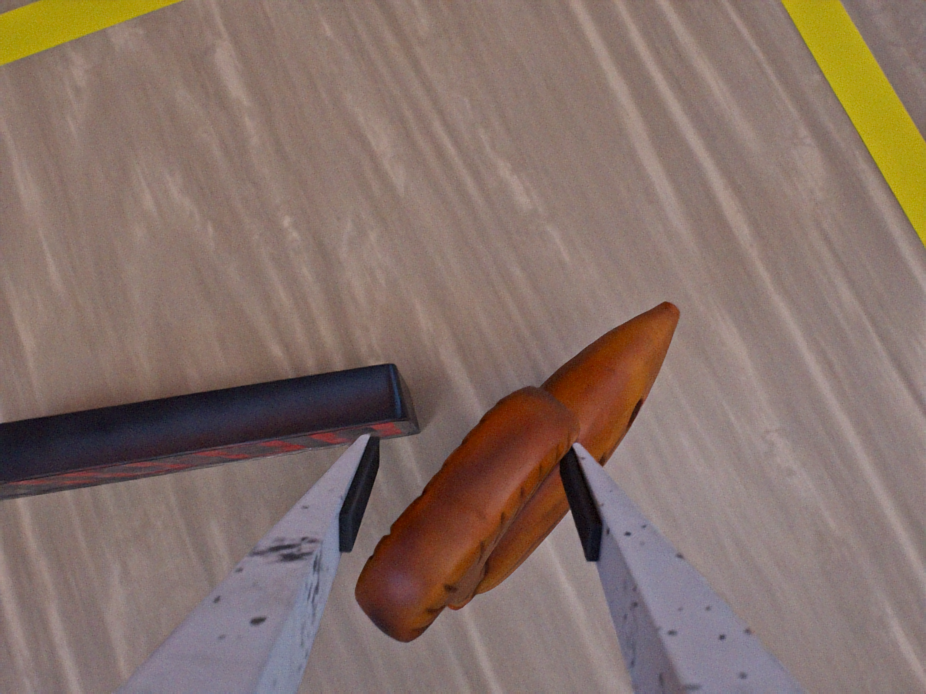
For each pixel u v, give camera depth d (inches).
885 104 10.59
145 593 9.03
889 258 10.09
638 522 3.75
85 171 10.25
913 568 9.19
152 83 10.56
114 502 9.27
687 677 2.47
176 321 9.79
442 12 10.87
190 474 9.35
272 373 9.65
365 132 10.43
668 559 3.34
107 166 10.27
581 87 10.62
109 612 8.98
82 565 9.10
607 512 3.86
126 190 10.20
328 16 10.83
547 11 10.89
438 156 10.36
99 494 9.29
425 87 10.59
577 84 10.63
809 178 10.34
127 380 9.61
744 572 9.16
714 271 10.02
